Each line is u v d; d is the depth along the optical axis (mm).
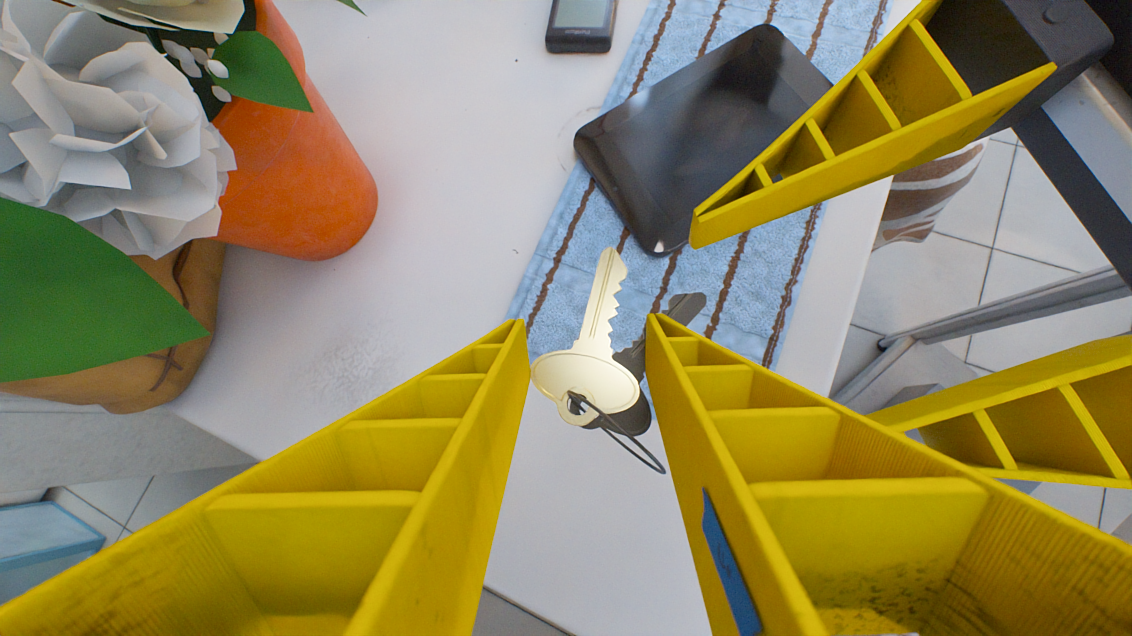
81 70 119
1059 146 99
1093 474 71
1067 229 1067
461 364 79
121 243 145
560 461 249
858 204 263
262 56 157
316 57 353
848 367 1055
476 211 297
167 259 273
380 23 353
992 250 1079
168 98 129
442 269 289
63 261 97
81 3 116
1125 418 76
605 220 278
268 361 290
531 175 298
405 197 308
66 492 1250
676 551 230
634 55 307
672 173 269
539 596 233
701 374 67
